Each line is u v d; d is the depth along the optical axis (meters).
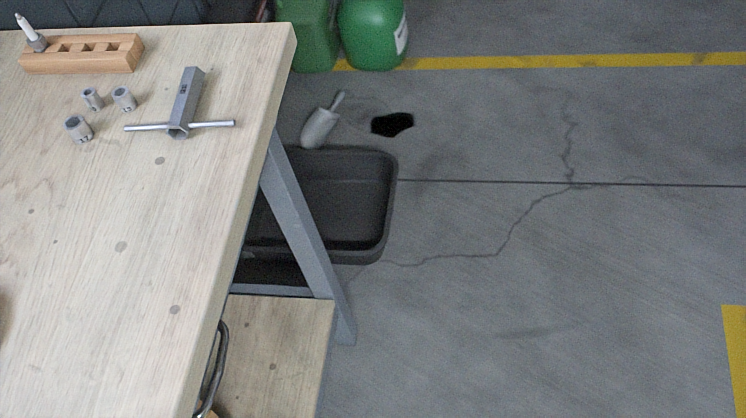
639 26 2.065
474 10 2.218
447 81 2.065
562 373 1.526
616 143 1.844
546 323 1.596
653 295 1.593
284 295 1.481
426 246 1.761
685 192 1.728
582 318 1.589
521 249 1.713
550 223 1.741
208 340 0.715
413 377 1.575
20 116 0.917
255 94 0.869
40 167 0.858
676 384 1.474
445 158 1.907
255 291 1.497
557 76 2.007
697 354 1.502
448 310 1.653
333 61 2.152
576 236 1.709
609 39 2.055
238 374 1.378
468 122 1.965
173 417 0.649
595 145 1.851
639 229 1.692
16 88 0.950
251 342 1.413
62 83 0.940
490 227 1.762
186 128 0.832
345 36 2.042
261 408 1.331
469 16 2.206
